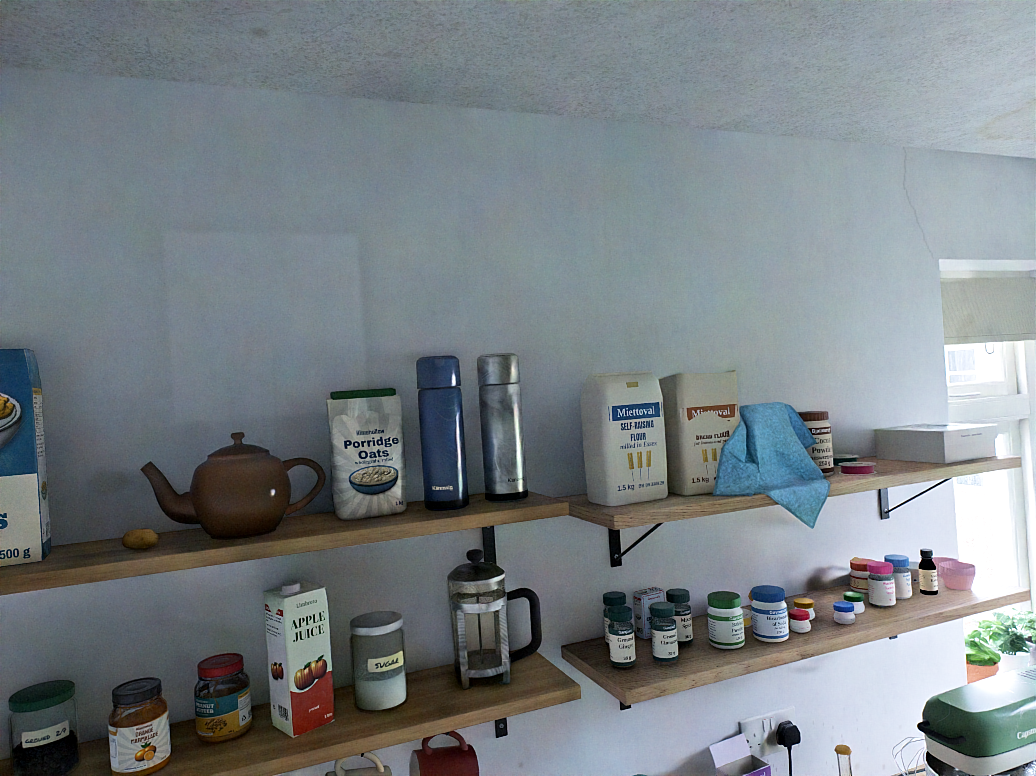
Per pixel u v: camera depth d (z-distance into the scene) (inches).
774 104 55.61
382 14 38.75
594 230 55.92
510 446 46.66
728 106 55.40
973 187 72.19
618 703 55.59
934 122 62.28
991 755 49.08
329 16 38.60
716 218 60.29
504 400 46.61
